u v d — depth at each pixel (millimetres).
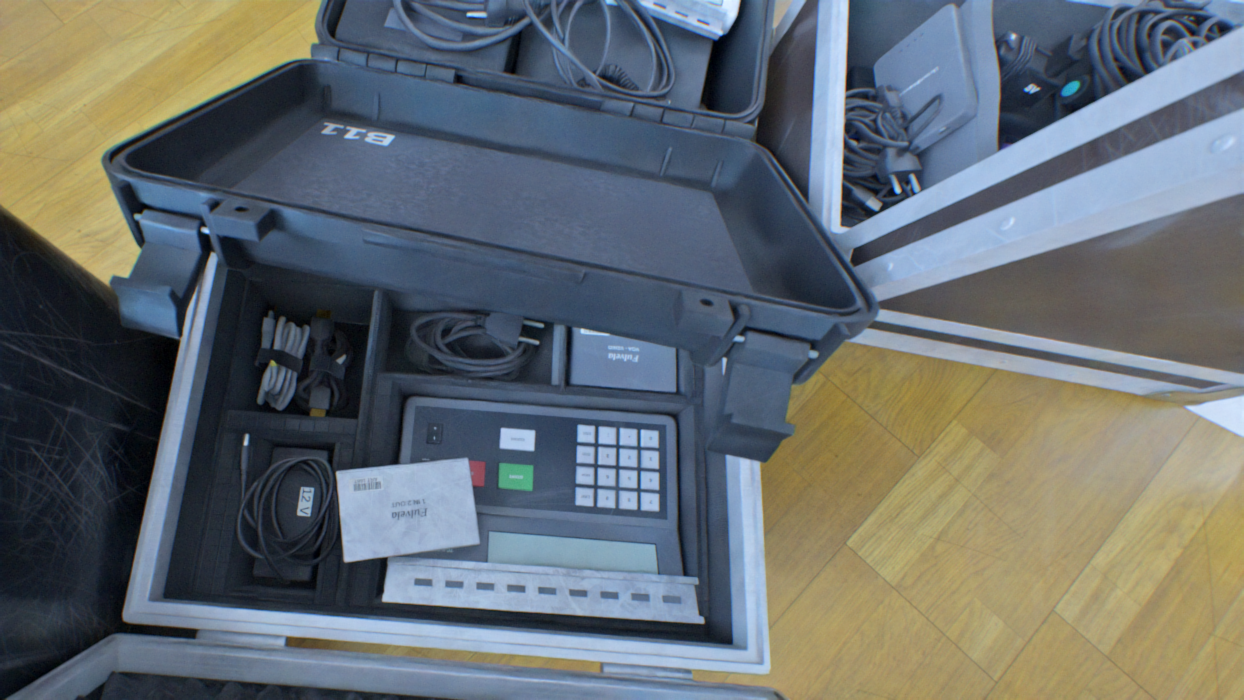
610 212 386
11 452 244
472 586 369
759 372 252
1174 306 272
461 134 456
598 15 499
